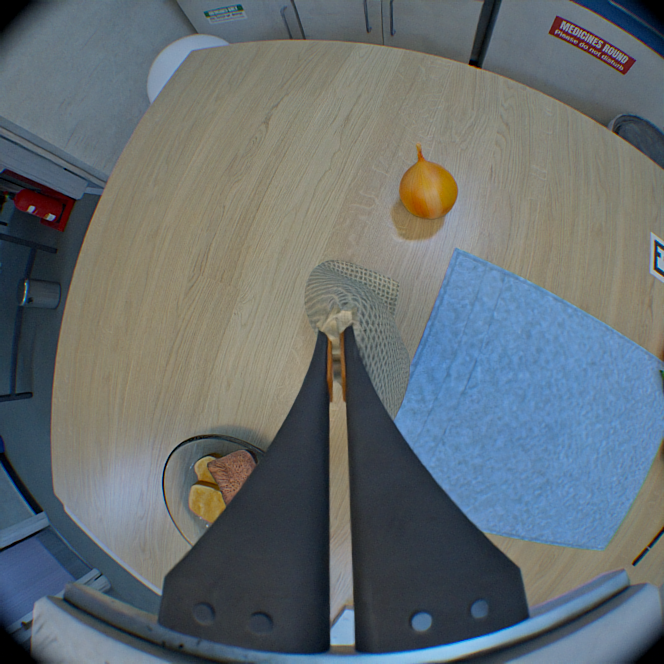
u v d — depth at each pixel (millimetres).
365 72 393
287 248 399
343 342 99
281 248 400
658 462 282
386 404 200
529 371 337
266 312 400
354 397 79
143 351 435
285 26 684
